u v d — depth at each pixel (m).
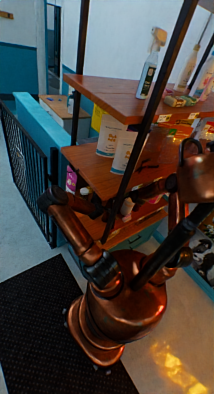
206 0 0.798
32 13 3.062
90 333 1.097
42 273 1.754
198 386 1.413
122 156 0.882
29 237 1.992
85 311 1.173
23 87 3.702
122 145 0.848
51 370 1.301
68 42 2.594
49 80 6.268
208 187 0.352
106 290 0.690
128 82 0.921
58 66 6.673
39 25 3.153
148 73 0.671
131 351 1.478
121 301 0.743
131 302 0.747
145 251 2.185
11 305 1.521
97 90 0.697
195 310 1.819
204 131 1.228
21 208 2.241
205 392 1.397
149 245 2.260
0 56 3.188
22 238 1.966
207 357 1.560
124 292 0.763
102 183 0.877
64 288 1.701
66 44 2.646
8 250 1.843
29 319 1.481
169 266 0.749
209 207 0.411
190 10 0.417
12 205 2.244
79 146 1.075
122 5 1.751
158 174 1.043
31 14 3.063
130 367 1.407
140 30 1.682
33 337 1.407
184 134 1.036
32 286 1.656
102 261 0.639
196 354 1.558
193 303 1.864
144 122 0.606
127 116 0.564
